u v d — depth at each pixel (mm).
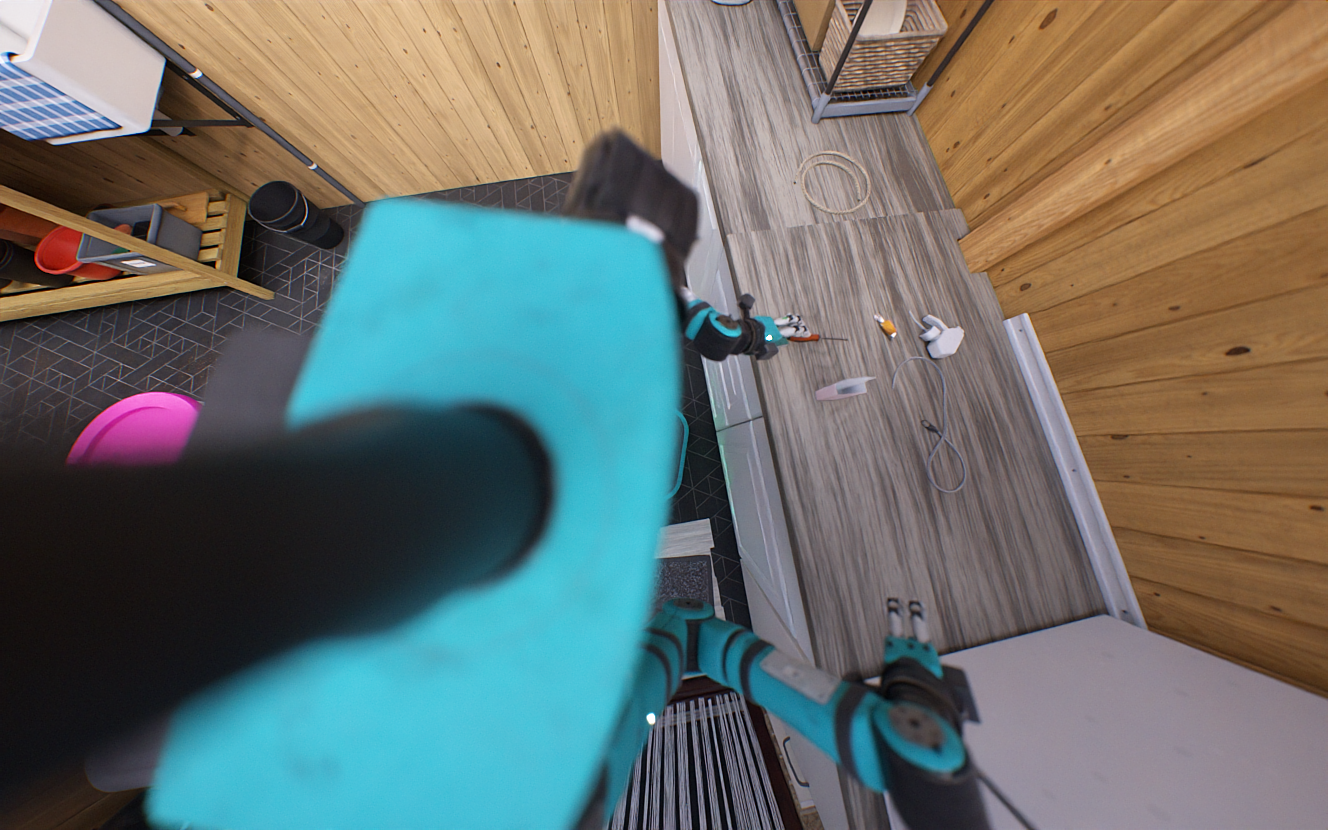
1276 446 366
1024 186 578
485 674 101
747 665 334
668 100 1182
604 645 104
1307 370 340
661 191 195
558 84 1326
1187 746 320
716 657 364
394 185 1639
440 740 97
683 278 216
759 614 1073
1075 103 489
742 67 782
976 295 659
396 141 1426
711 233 883
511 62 1220
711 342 439
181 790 93
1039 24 513
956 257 676
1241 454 392
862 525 565
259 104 1192
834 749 244
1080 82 480
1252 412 380
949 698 257
